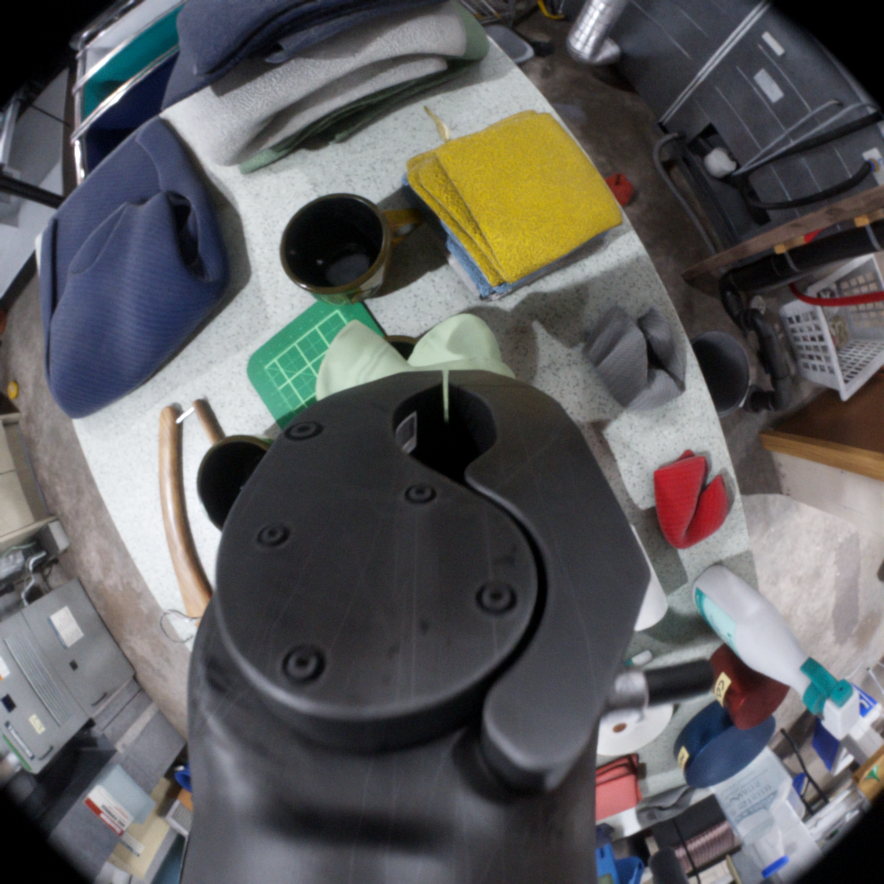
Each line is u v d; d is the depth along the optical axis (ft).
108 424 1.349
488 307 1.262
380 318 1.275
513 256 1.053
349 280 1.226
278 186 1.212
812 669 0.688
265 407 1.324
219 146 0.878
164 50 1.609
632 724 1.450
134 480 1.378
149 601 4.723
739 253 2.848
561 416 0.292
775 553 4.394
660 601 1.228
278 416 1.316
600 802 1.494
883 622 4.581
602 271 1.232
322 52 0.758
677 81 2.790
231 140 0.874
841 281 3.677
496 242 1.044
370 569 0.177
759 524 4.342
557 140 0.993
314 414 0.312
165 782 4.808
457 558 0.182
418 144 1.183
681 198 3.740
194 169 1.169
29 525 3.995
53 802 2.311
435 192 1.044
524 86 1.130
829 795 5.440
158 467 1.333
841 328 3.790
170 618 1.462
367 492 0.224
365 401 0.333
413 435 0.359
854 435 2.766
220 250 1.176
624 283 1.235
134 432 1.350
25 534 3.978
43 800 2.301
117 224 1.120
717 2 1.392
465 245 1.085
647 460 1.316
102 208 1.192
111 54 1.288
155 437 1.350
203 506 1.089
